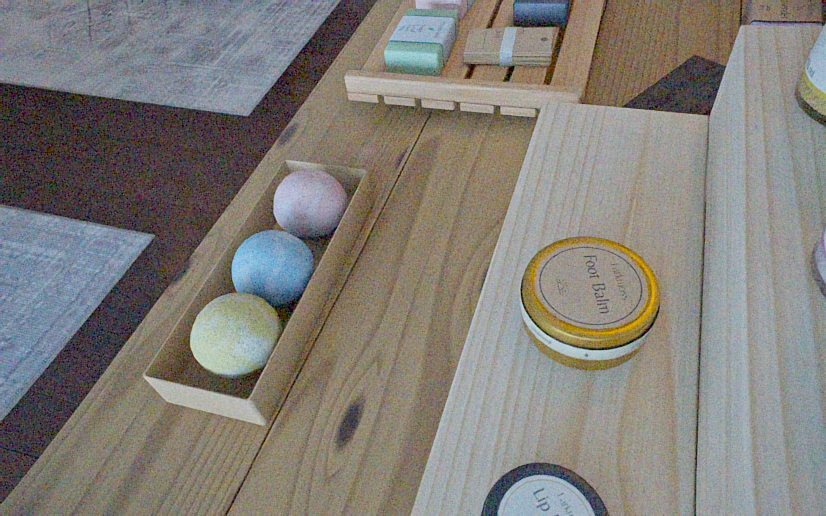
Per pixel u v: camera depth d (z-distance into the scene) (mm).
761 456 205
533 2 610
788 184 285
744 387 222
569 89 519
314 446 372
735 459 216
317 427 380
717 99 410
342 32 2392
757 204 279
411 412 379
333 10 2520
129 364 429
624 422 289
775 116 317
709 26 630
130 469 377
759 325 238
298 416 387
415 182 522
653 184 391
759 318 240
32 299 1615
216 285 438
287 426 383
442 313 427
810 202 276
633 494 267
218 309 374
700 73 569
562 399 300
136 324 1525
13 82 2389
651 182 393
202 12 2626
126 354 435
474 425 296
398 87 564
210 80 2251
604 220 376
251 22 2518
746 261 258
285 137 586
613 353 292
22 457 1319
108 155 2015
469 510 270
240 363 371
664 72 587
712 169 376
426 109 591
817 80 302
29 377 1450
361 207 484
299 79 2200
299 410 389
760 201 280
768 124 314
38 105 2268
